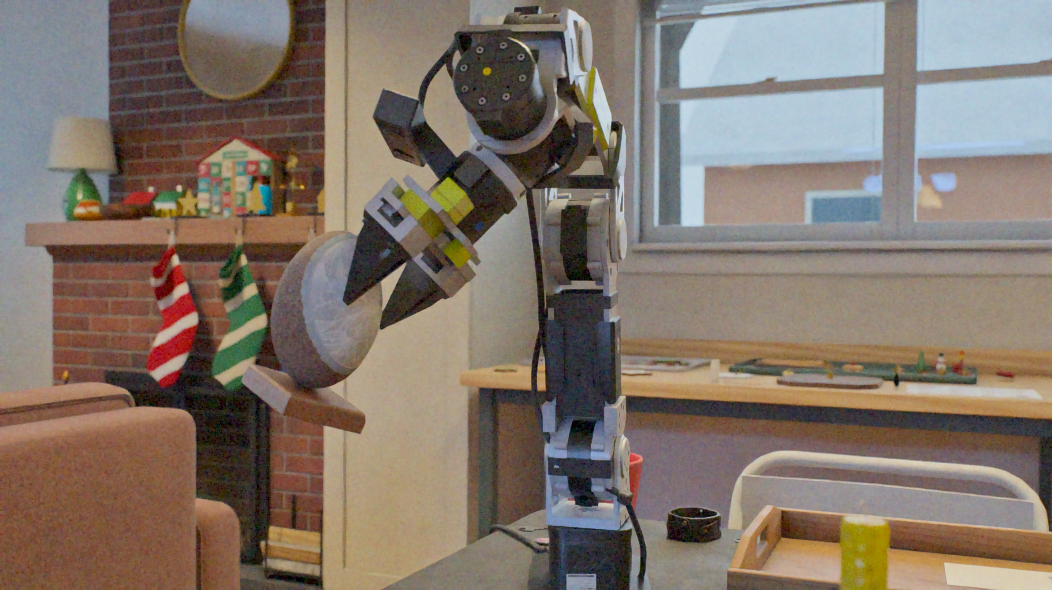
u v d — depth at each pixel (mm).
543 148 806
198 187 4033
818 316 3073
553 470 1039
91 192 4063
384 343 3059
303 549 3333
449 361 2960
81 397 1868
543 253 1029
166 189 4101
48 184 4392
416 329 3013
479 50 744
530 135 767
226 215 3878
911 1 3017
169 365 3620
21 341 4474
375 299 802
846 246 3007
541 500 3437
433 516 2999
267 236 3477
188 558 1928
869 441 3018
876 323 3004
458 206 760
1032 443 2839
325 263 784
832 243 3024
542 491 3444
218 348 3647
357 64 3084
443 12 2959
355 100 3088
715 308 3202
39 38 4401
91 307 3898
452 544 2965
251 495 3551
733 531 1352
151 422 1857
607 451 1026
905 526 1230
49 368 4406
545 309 1067
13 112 4473
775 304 3125
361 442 3098
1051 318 2815
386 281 3053
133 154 4171
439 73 2968
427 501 3006
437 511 2993
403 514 3041
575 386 1034
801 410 2471
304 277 781
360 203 3087
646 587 1066
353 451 3111
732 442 3186
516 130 758
